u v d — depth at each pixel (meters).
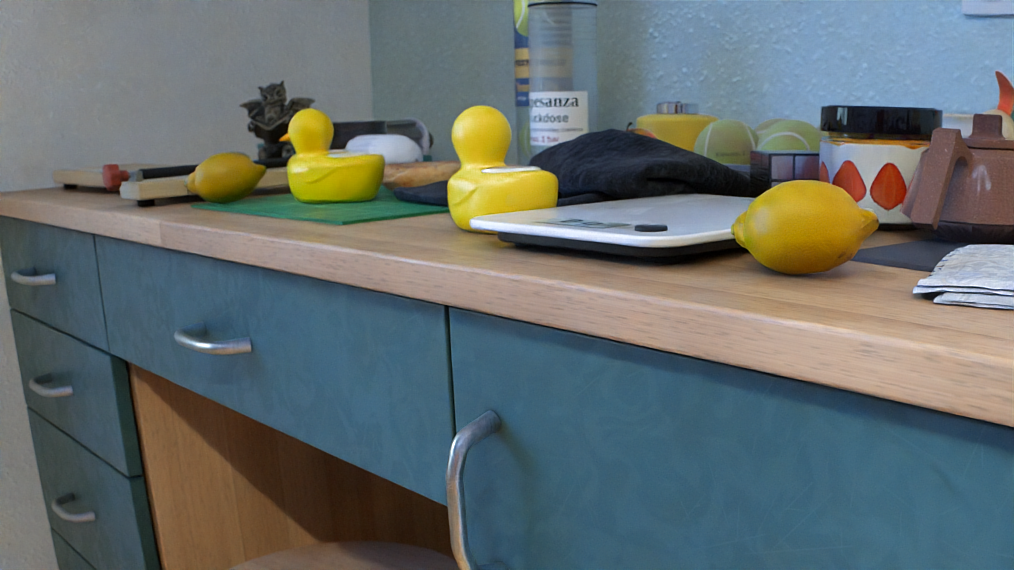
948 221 0.627
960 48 1.025
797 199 0.512
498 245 0.650
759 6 1.175
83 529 1.314
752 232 0.525
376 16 1.684
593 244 0.585
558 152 0.817
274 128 1.215
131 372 1.093
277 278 0.753
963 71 1.029
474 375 0.607
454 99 1.588
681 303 0.469
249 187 0.962
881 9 1.073
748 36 1.195
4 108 1.314
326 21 1.645
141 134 1.465
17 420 1.414
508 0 1.456
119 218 0.933
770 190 0.525
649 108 1.324
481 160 0.715
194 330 0.858
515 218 0.634
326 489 1.303
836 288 0.503
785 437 0.461
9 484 1.422
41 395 1.322
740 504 0.488
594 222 0.605
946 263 0.528
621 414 0.529
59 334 1.198
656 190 0.765
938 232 0.654
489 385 0.599
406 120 1.496
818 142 0.931
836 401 0.438
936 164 0.601
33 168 1.361
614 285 0.508
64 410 1.252
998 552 0.402
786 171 0.773
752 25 1.188
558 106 1.145
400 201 0.928
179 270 0.883
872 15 1.082
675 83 1.285
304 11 1.612
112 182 0.968
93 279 1.060
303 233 0.734
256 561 1.162
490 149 0.712
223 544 1.209
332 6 1.646
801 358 0.430
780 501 0.471
